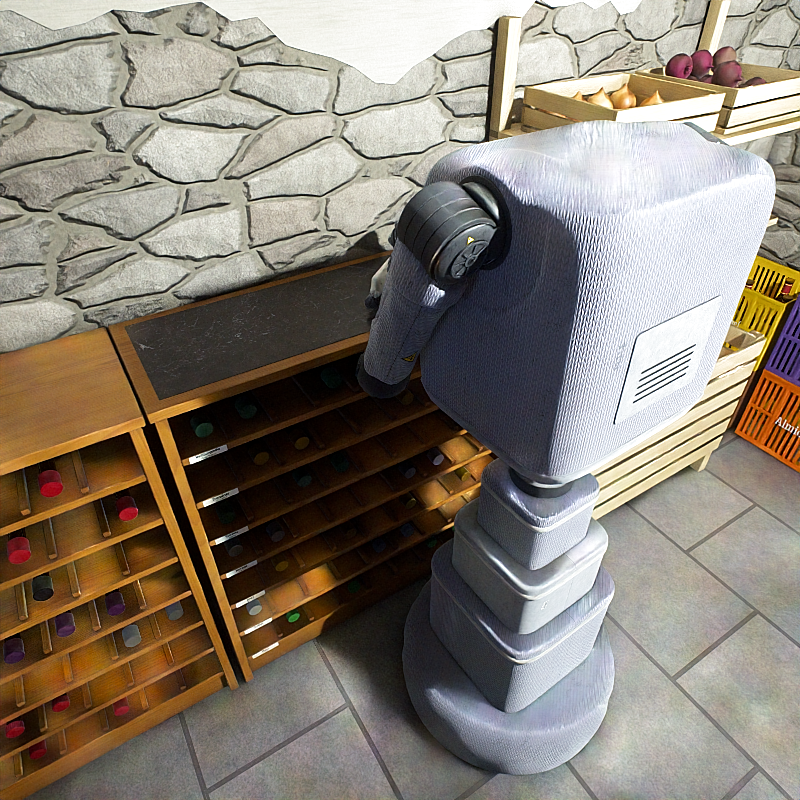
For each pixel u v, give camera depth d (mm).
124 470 1101
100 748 1479
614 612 1804
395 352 884
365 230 1470
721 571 1918
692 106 1312
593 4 1475
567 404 774
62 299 1175
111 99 1043
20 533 1142
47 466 1110
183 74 1081
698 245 736
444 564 1407
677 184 703
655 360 819
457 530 1313
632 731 1535
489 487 1205
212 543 1284
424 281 748
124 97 1051
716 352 941
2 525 999
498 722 1386
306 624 1662
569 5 1441
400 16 1235
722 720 1555
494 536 1260
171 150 1138
